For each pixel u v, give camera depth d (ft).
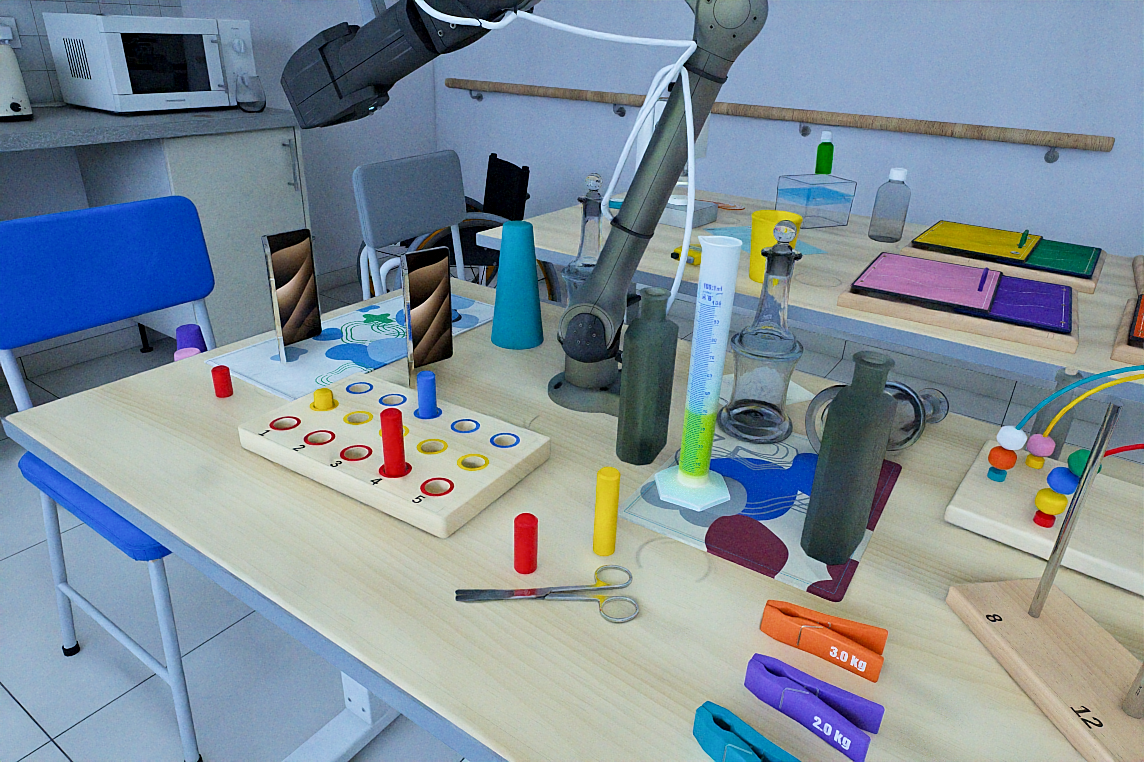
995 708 1.667
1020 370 3.076
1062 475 2.103
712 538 2.175
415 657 1.739
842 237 4.776
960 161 8.207
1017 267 4.034
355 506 2.272
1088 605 1.987
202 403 2.837
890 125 8.235
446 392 2.997
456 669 1.712
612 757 1.519
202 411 2.780
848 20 8.370
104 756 4.147
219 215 7.694
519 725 1.580
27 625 5.005
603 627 1.849
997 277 3.726
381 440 2.462
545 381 3.124
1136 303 3.533
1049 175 7.785
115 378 8.418
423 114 12.103
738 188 9.762
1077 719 1.574
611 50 10.133
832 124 8.606
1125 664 1.720
